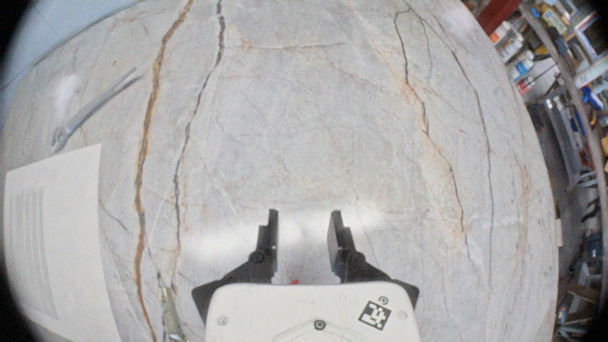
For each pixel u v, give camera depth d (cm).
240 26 37.5
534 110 123.8
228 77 34.3
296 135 33.0
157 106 31.8
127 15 36.9
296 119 33.6
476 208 33.5
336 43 38.5
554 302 29.8
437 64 40.8
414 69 39.3
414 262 30.1
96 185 27.1
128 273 24.7
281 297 9.7
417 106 37.0
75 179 26.4
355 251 14.3
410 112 36.4
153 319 23.4
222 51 35.6
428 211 32.4
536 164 39.0
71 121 26.5
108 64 32.9
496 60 46.4
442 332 27.3
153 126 30.9
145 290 24.5
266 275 12.3
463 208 33.2
